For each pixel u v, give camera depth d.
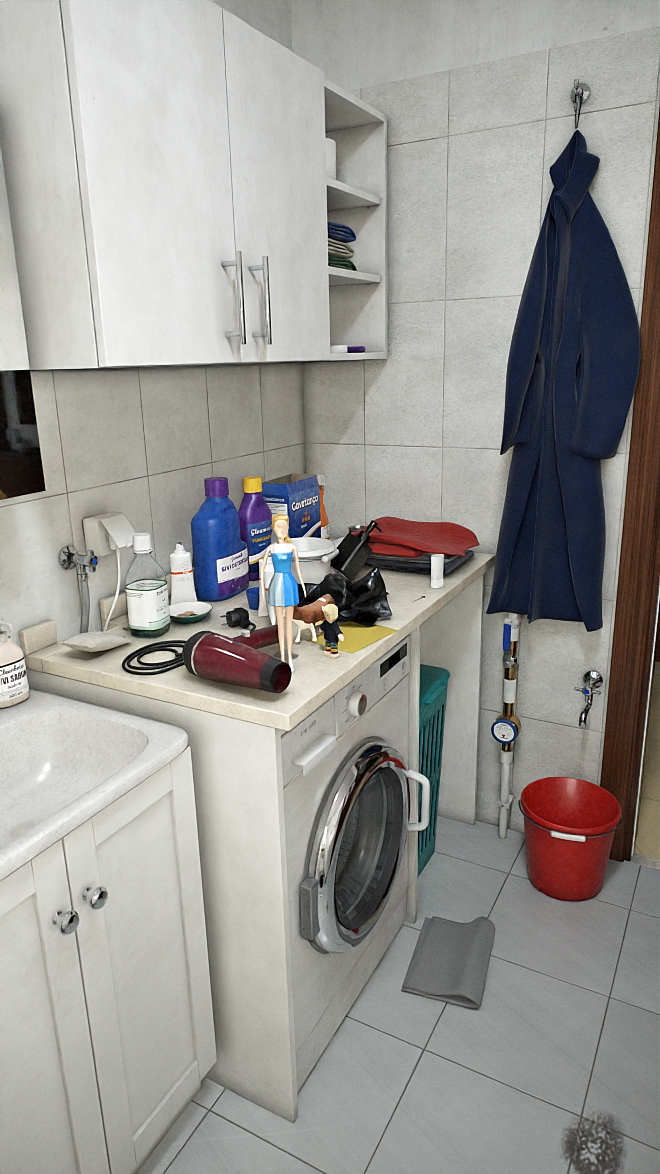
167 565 1.903
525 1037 1.691
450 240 2.043
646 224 1.816
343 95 1.820
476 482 2.184
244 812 1.351
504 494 2.154
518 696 2.296
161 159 1.288
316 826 1.508
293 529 2.071
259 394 2.168
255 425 2.168
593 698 2.185
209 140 1.389
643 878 2.189
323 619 1.556
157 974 1.344
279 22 2.048
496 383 2.084
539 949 1.940
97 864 1.176
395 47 1.983
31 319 1.285
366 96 2.051
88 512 1.652
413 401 2.212
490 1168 1.421
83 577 1.600
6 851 1.011
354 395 2.297
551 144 1.868
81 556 1.587
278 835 1.326
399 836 1.796
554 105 1.843
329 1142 1.477
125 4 1.182
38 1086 1.121
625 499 1.994
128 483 1.749
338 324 2.232
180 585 1.772
